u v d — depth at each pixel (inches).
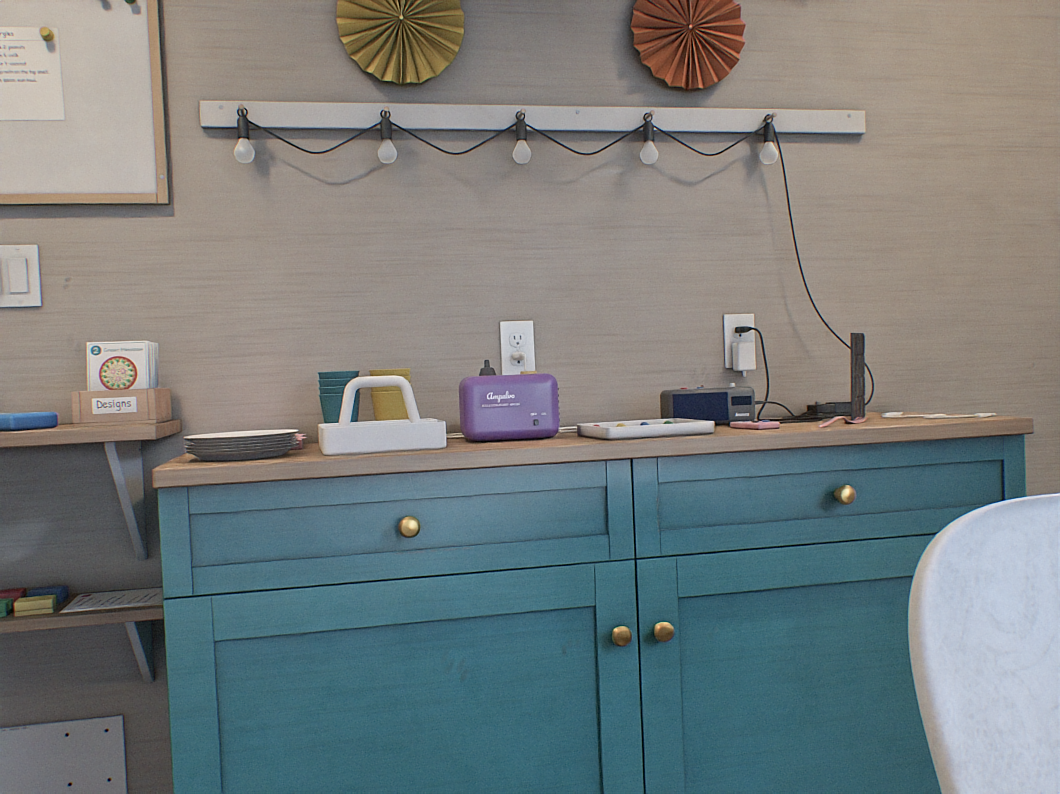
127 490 67.52
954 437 67.67
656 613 64.46
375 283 76.73
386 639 61.14
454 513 61.86
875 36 85.17
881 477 68.00
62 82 71.36
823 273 84.63
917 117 86.17
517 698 62.96
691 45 80.35
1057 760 31.27
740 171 82.84
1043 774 30.85
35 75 70.95
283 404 75.48
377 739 61.16
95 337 72.57
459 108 77.17
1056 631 33.29
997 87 87.76
